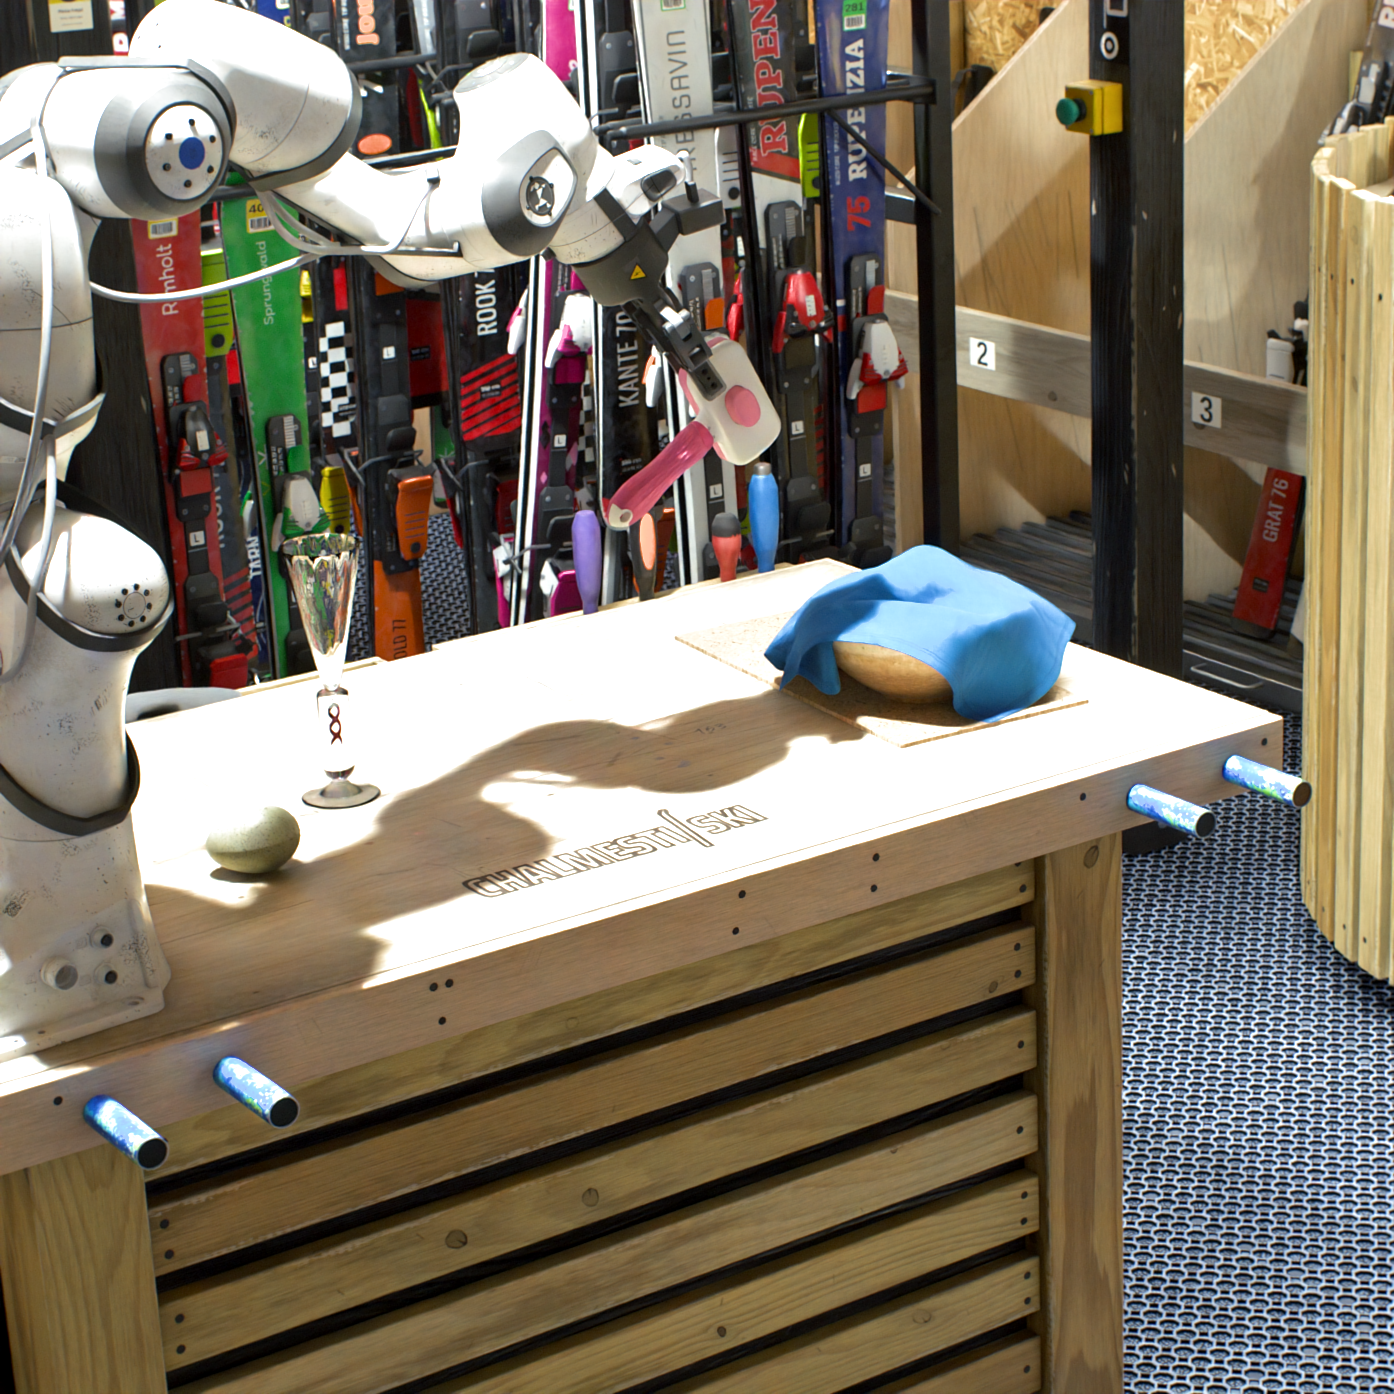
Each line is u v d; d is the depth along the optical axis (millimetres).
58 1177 2453
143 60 2394
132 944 2509
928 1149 2970
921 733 3024
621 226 2771
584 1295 2784
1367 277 4103
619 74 4428
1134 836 4976
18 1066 2425
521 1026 2678
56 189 2370
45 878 2472
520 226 2670
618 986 2725
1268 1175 3987
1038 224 6328
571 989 2650
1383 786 4247
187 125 2349
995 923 2979
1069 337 5737
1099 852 2981
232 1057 2480
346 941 2624
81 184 2376
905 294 6131
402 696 3205
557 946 2632
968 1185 3041
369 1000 2542
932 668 3036
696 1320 2862
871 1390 3034
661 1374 2856
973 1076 2979
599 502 4622
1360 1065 4260
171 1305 2554
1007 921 2987
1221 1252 3815
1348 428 4198
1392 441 4101
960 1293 3037
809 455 4487
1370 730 4252
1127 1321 3672
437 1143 2659
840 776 2937
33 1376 2534
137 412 3879
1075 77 6292
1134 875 4918
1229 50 6173
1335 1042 4330
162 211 2366
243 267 3983
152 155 2338
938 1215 2997
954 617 3023
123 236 3815
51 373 2372
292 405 4060
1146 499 4825
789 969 2825
